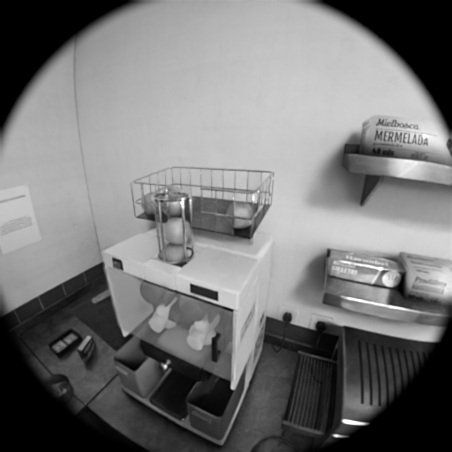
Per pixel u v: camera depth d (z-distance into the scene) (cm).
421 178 39.2
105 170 113.1
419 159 40.8
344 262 60.5
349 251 73.4
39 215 101.4
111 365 85.9
